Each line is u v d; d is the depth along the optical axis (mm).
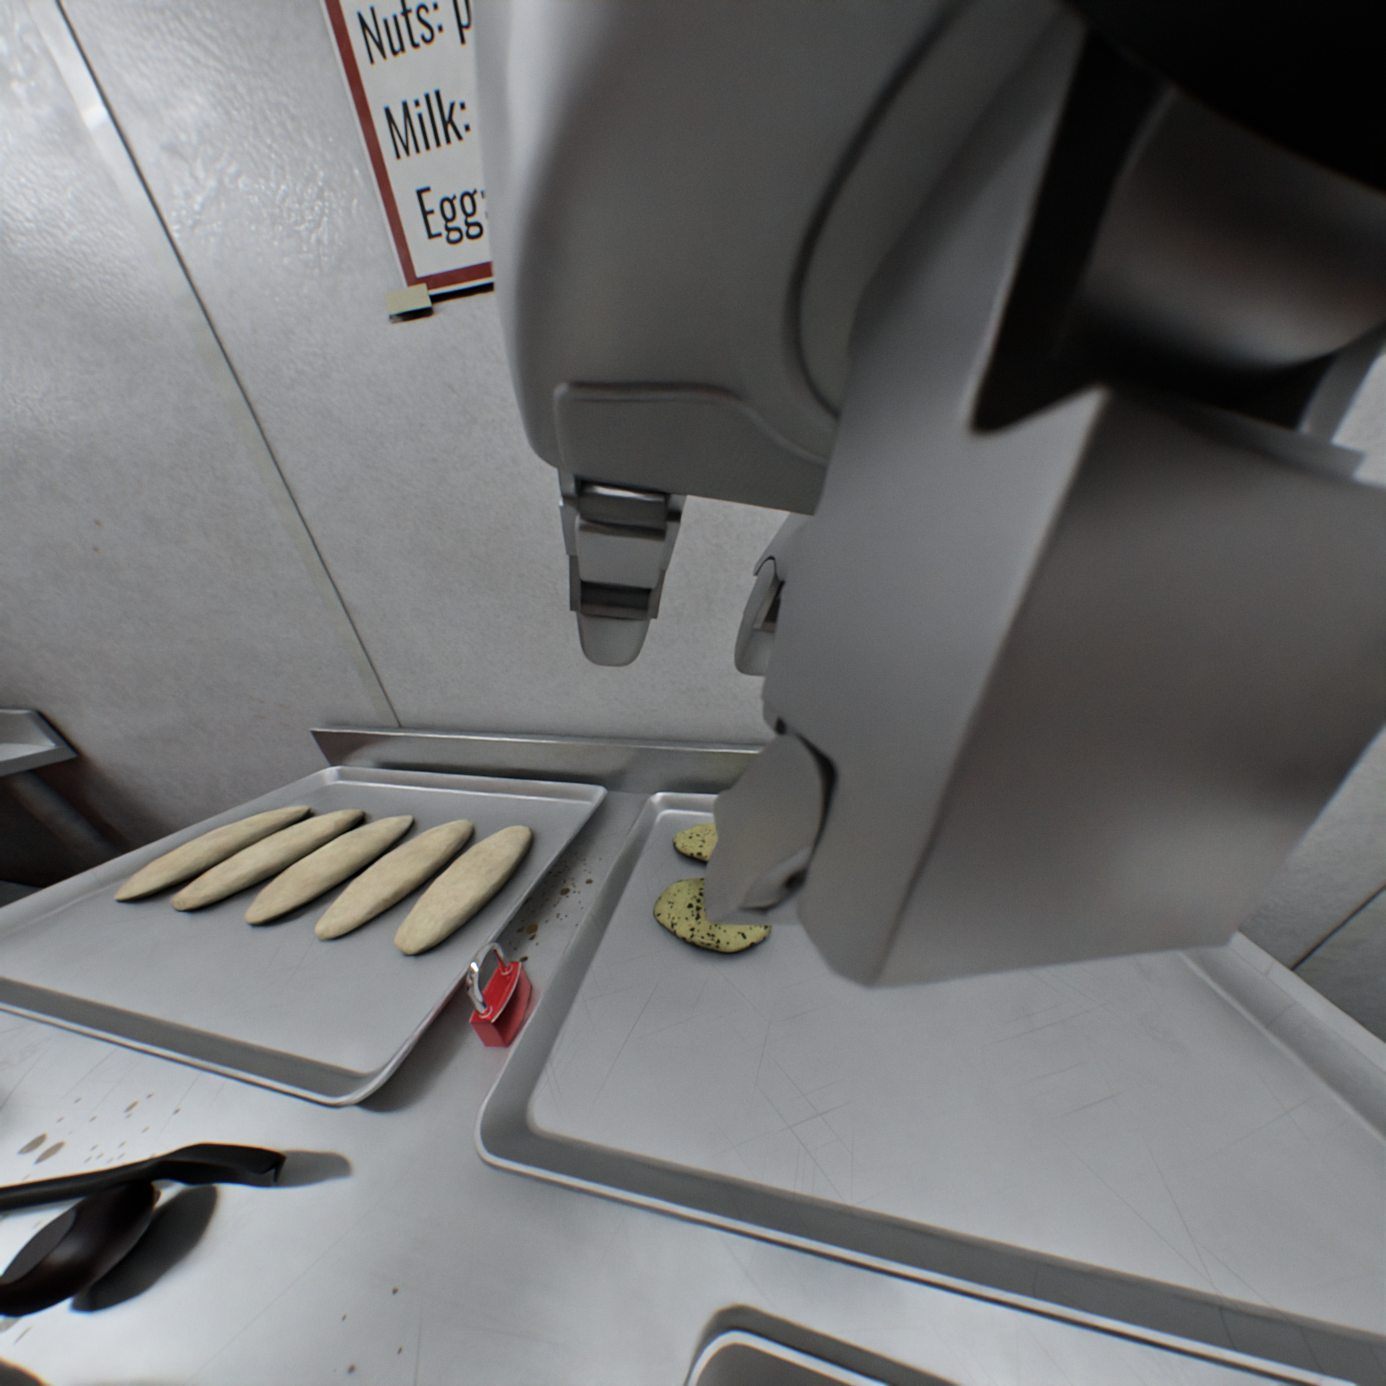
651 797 468
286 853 392
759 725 459
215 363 384
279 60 281
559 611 440
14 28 300
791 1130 196
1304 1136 188
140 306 375
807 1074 218
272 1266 163
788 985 266
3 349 422
